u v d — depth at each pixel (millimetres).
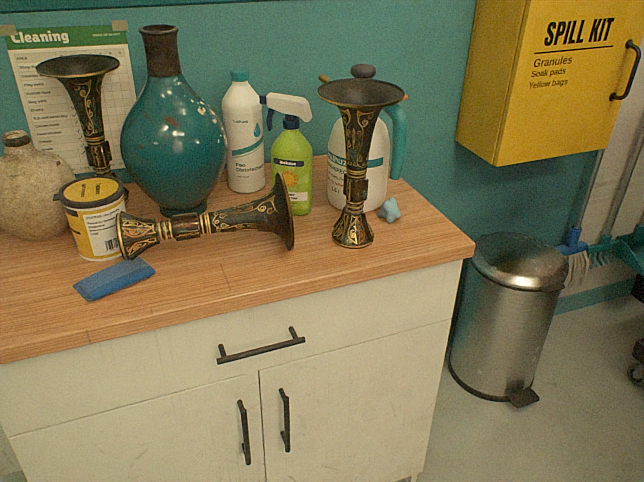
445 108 1416
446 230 1045
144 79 1107
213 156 983
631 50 1301
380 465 1325
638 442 1612
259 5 1115
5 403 836
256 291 878
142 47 1075
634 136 1740
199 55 1123
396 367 1148
